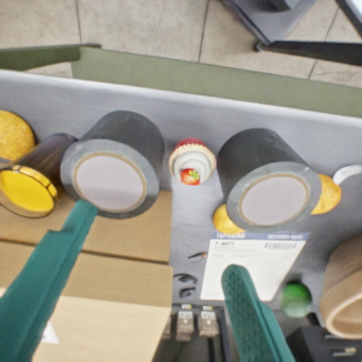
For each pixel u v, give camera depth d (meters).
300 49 0.593
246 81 0.865
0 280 0.194
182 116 0.292
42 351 0.295
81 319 0.222
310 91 0.882
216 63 1.038
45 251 0.069
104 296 0.202
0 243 0.224
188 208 0.393
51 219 0.268
